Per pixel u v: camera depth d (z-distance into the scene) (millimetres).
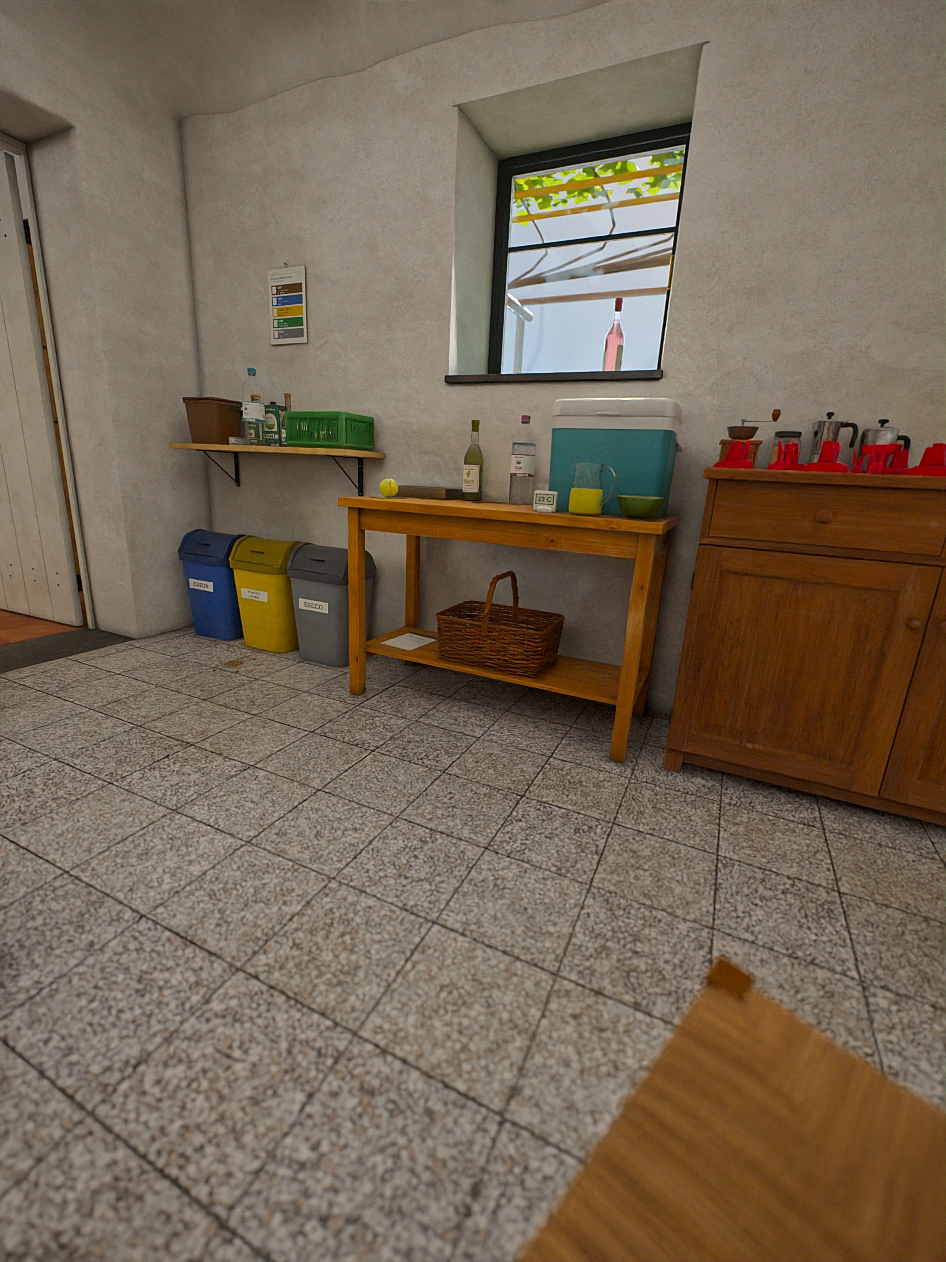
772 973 997
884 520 1294
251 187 2346
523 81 1819
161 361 2520
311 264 2306
